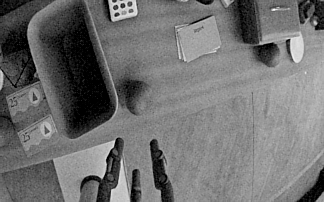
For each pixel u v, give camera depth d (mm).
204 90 500
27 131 402
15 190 1227
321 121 2079
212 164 1625
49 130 418
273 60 472
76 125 325
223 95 518
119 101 451
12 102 382
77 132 308
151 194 1523
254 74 536
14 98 382
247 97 1610
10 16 348
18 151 403
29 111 398
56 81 312
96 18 407
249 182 1799
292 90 1774
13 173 1206
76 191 1040
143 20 434
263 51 494
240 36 503
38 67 271
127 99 399
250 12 438
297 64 586
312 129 2022
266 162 1823
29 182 1253
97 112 341
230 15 486
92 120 319
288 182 2033
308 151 2073
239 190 1778
